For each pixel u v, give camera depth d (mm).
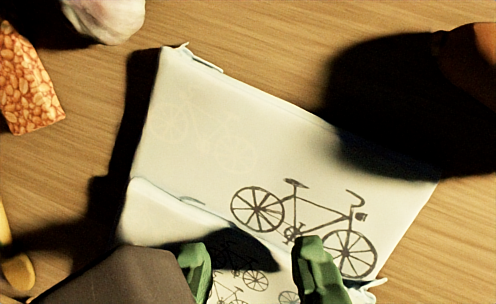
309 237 205
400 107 202
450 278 226
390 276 236
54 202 292
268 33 208
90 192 279
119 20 195
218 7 211
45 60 252
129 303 62
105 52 239
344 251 231
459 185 207
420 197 206
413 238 224
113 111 251
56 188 287
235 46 215
